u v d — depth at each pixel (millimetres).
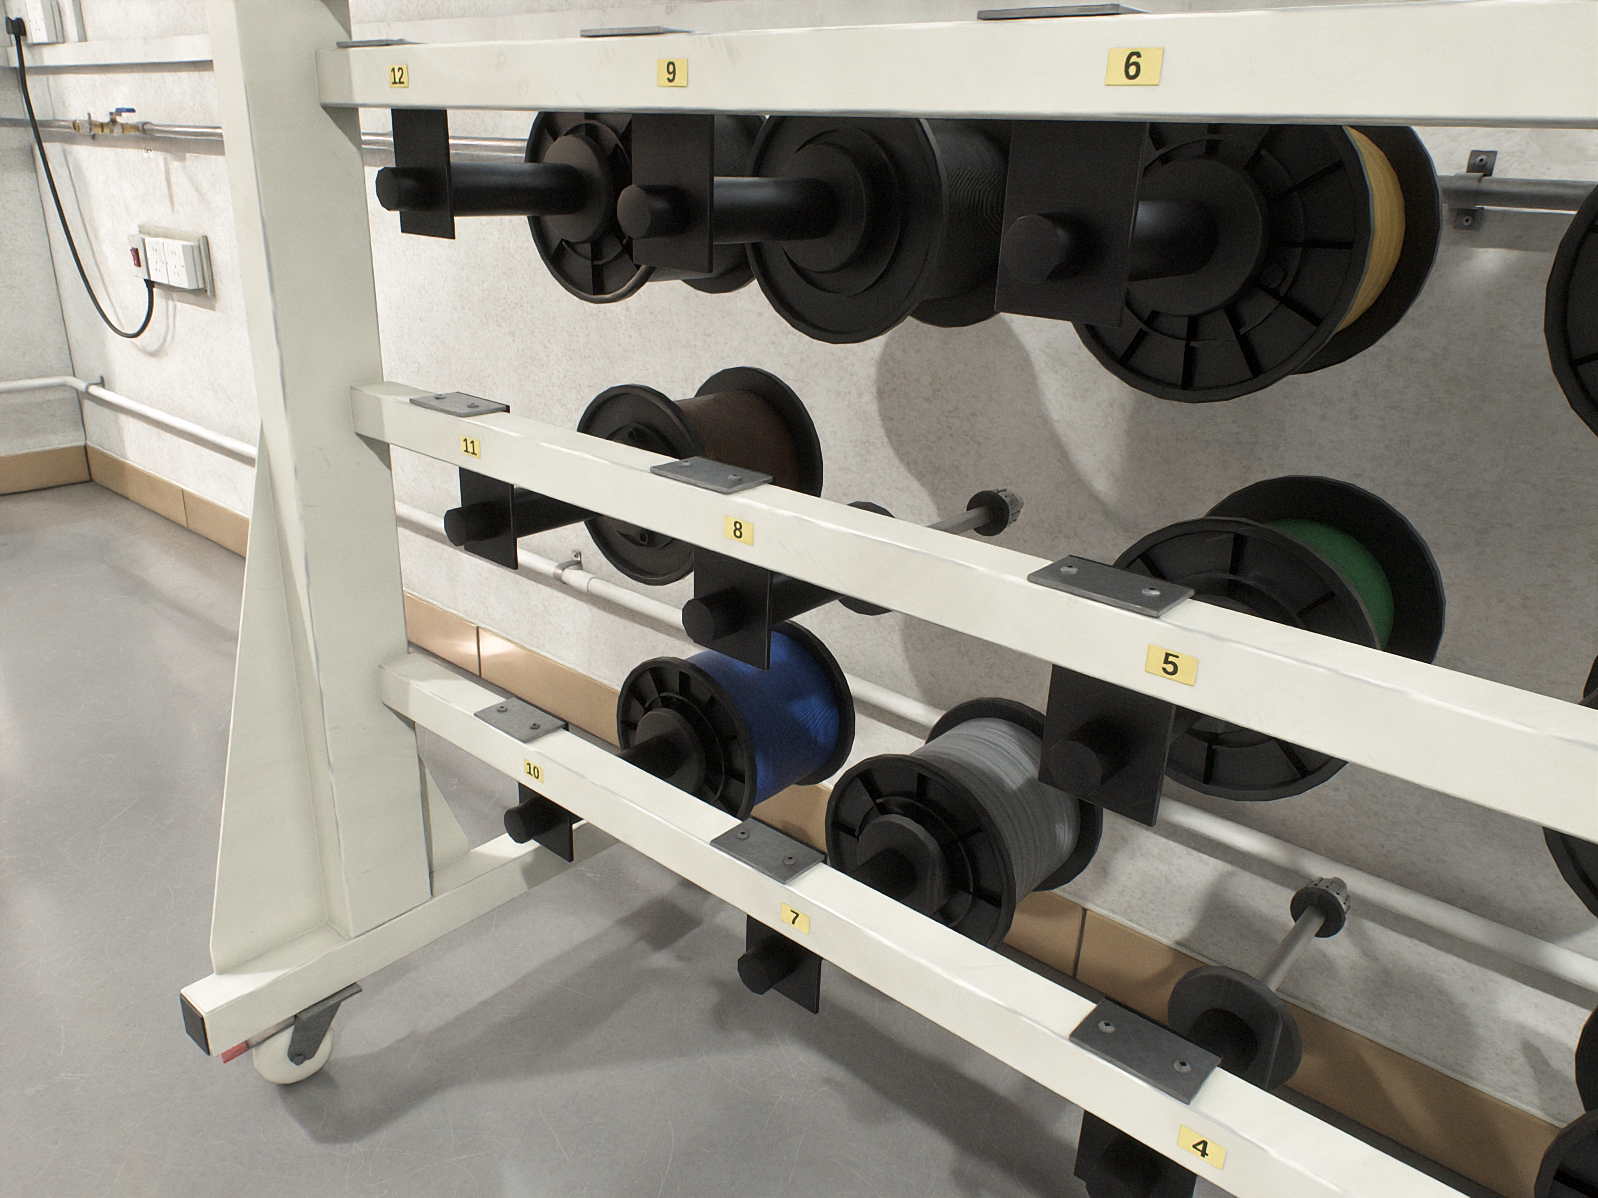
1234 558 719
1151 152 695
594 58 682
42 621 2171
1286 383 1016
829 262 839
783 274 903
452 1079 1155
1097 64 491
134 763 1702
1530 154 861
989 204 880
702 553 790
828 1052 1209
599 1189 1040
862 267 853
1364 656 505
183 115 2214
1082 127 543
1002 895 909
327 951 1101
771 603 764
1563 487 901
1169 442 1100
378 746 1081
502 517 936
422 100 800
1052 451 1183
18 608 2224
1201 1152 597
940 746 1003
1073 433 1163
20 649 2052
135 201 2449
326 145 898
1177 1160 609
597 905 1427
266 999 1061
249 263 907
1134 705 602
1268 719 515
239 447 2339
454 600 2018
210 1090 1130
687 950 1354
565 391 1672
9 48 2629
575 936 1370
